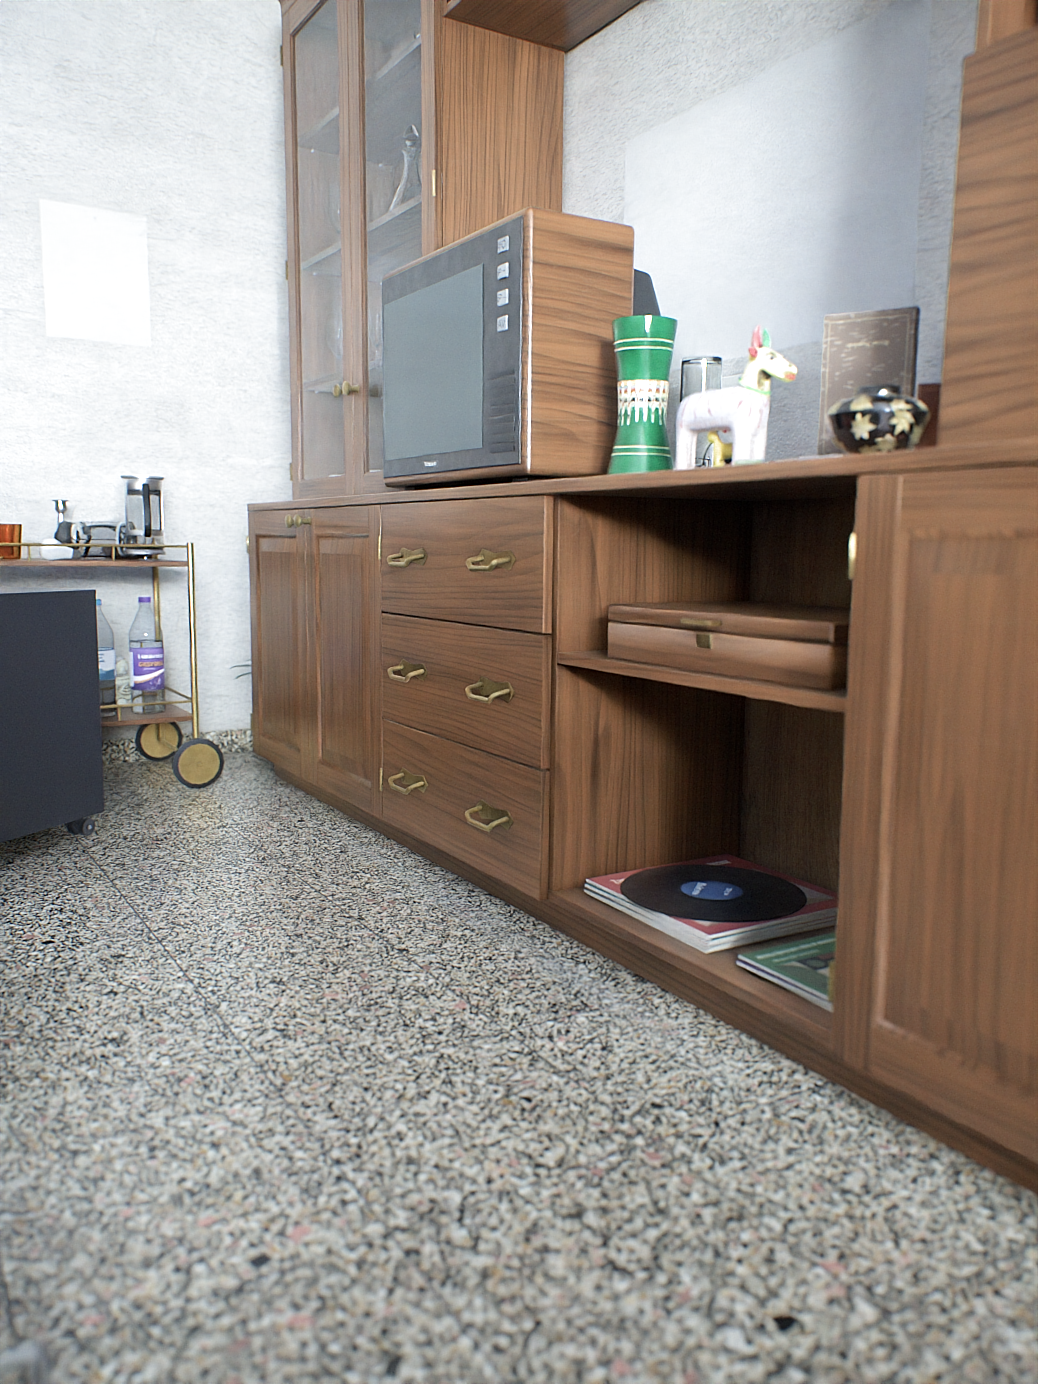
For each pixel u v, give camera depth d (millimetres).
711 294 2111
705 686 1529
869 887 1273
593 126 2398
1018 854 1110
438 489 2120
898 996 1253
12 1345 954
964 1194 1184
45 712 2388
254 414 3492
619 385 1781
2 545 2755
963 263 1272
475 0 2231
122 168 3217
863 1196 1177
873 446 1340
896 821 1244
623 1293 1020
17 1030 1551
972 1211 1155
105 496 3292
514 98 2407
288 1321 981
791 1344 961
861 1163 1238
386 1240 1093
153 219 3275
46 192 3124
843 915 1309
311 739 2788
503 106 2396
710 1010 1617
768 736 2028
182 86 3277
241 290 3428
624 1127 1305
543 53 2431
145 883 2211
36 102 3088
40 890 2163
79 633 2465
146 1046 1503
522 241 1818
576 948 1876
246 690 3581
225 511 3479
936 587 1173
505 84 2392
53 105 3110
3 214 3076
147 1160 1230
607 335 1907
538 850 1887
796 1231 1115
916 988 1227
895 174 1742
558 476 1902
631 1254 1075
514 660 1918
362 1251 1076
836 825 1900
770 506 1989
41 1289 1023
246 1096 1370
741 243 2036
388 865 2346
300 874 2277
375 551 2388
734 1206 1155
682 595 1965
